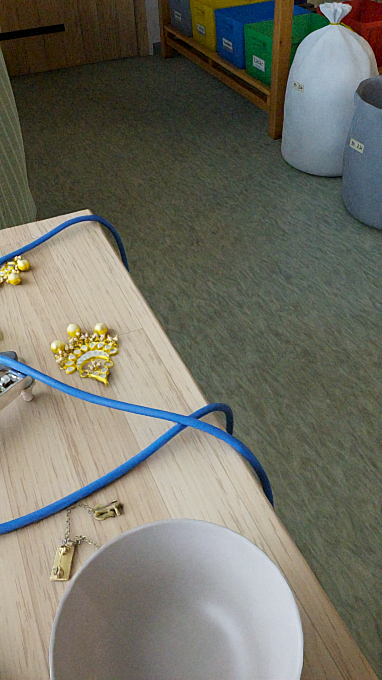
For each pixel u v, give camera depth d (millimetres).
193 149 2779
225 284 1978
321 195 2402
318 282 1965
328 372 1652
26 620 284
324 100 2268
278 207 2344
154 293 1957
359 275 1984
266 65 2745
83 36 3668
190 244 2169
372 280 1961
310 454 1445
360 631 1132
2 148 640
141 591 272
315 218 2270
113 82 3524
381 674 1075
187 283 1991
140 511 326
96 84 3510
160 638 267
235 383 1635
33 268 507
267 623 250
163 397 389
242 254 2107
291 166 2606
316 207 2332
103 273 498
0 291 484
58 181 2590
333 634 274
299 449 1458
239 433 1503
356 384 1613
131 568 266
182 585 276
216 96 3282
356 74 2218
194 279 2006
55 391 397
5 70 643
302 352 1716
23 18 3479
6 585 298
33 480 344
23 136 2976
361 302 1877
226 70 3603
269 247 2133
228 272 2028
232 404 1577
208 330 1806
